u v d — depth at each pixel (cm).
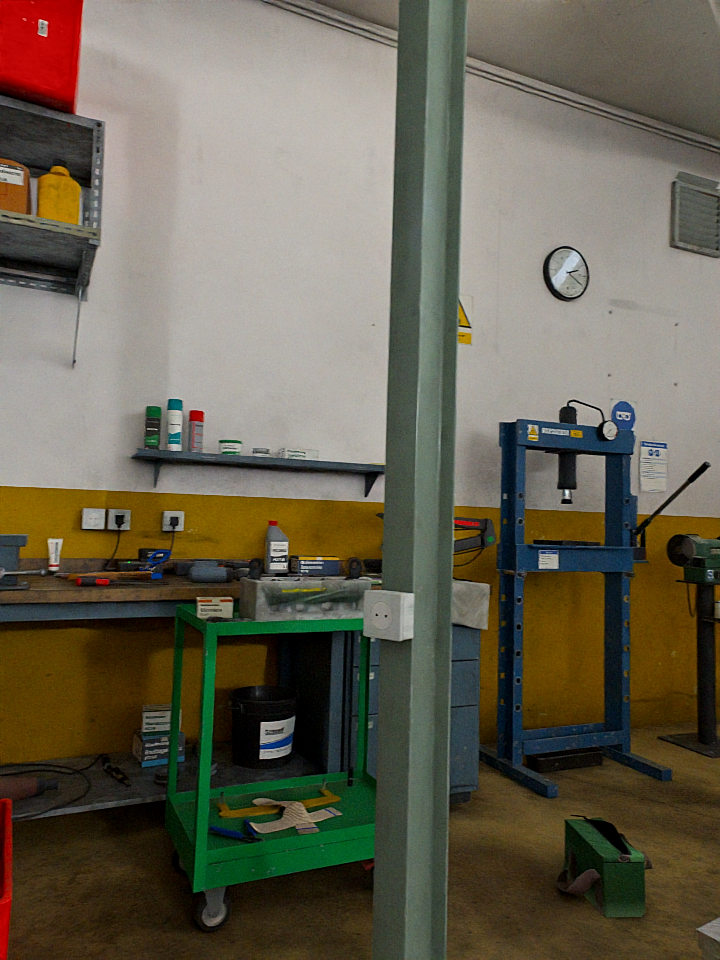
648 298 434.6
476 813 284.1
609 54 383.8
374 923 132.5
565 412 351.2
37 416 292.3
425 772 140.0
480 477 379.7
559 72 398.9
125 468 305.4
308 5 347.5
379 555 353.1
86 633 296.4
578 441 346.6
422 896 138.5
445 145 149.1
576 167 415.5
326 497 342.8
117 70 311.7
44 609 229.1
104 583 241.9
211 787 253.8
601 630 408.8
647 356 432.4
